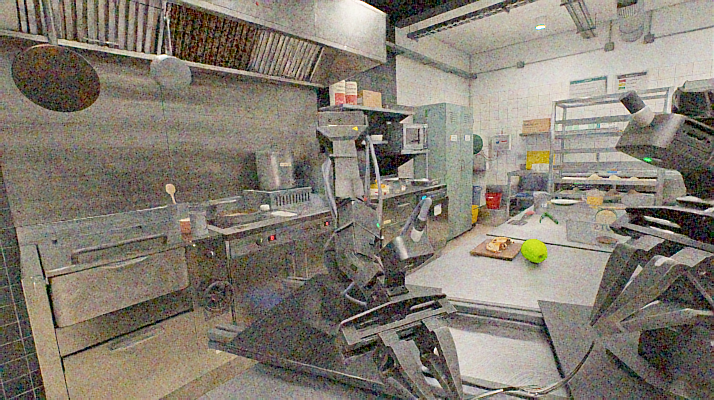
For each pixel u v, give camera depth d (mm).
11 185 1593
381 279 369
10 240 1607
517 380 552
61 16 1563
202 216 1691
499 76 5262
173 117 2120
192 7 1414
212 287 1630
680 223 259
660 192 1979
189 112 2192
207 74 2263
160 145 2074
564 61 4634
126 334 1465
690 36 3769
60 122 1711
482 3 3572
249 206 2478
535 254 1064
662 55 3948
